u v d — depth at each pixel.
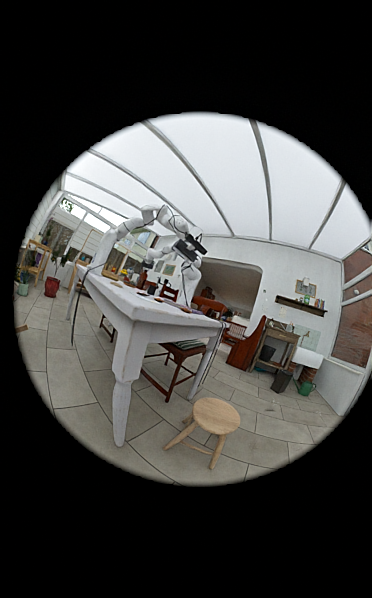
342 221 0.817
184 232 0.610
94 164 0.737
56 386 0.278
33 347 0.313
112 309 0.329
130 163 0.964
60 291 1.568
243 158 0.787
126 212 2.679
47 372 0.293
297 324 1.970
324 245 1.632
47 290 1.021
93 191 1.483
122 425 0.235
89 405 0.347
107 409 0.402
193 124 0.404
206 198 1.819
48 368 0.322
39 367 0.260
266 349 1.825
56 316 0.863
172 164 1.072
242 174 1.059
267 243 2.587
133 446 0.257
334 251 1.564
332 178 0.388
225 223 2.490
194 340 1.022
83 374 0.528
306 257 2.092
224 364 1.871
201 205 2.078
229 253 2.984
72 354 0.614
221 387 1.141
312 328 1.800
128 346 0.239
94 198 1.770
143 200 2.091
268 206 1.468
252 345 1.825
